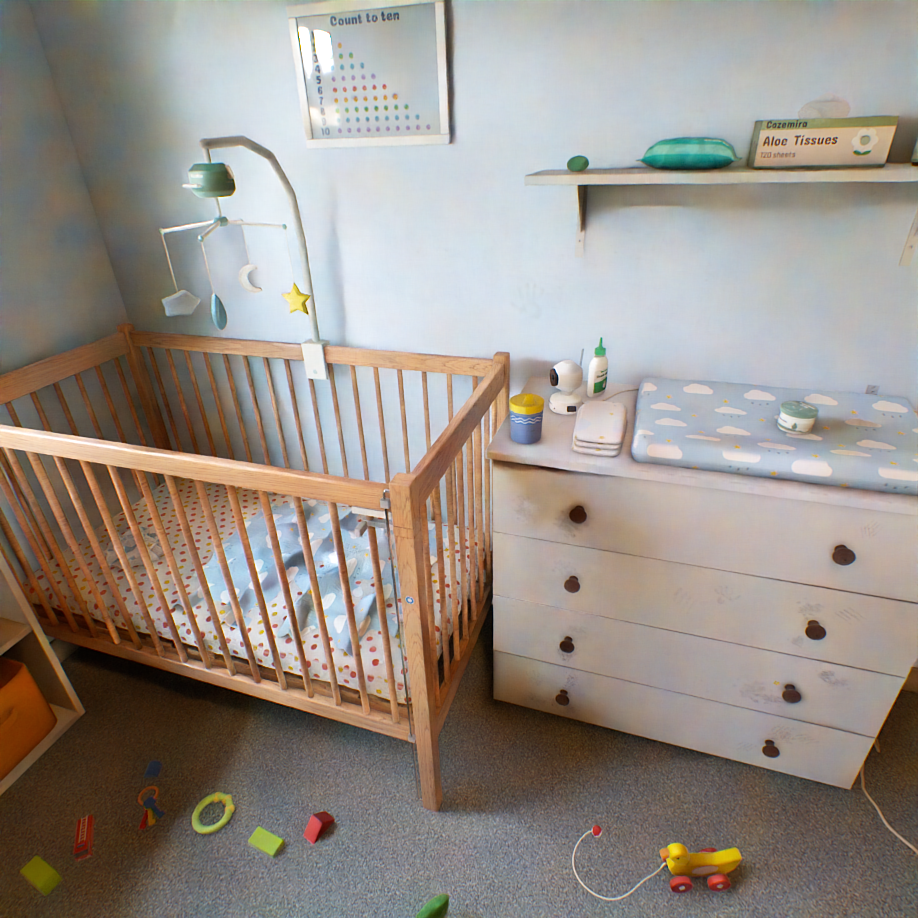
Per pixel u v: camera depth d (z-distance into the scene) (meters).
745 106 1.212
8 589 1.471
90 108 1.691
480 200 1.469
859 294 1.307
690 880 1.288
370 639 1.433
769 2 1.125
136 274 1.927
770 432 1.213
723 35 1.170
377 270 1.648
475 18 1.289
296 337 1.845
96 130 1.719
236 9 1.437
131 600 1.593
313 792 1.528
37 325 1.734
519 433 1.266
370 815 1.471
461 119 1.394
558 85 1.299
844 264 1.289
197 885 1.345
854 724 1.309
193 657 1.570
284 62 1.460
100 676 1.887
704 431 1.229
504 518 1.344
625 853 1.375
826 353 1.386
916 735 1.613
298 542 1.777
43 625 1.686
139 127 1.671
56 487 1.857
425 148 1.452
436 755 1.386
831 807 1.451
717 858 1.292
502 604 1.477
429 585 1.215
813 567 1.158
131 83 1.615
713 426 1.247
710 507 1.167
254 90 1.517
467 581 1.648
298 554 1.671
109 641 1.618
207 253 1.800
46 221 1.720
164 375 2.105
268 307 1.824
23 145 1.632
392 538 1.767
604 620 1.396
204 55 1.515
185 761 1.617
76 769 1.607
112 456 1.218
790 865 1.341
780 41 1.147
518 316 1.582
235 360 1.968
